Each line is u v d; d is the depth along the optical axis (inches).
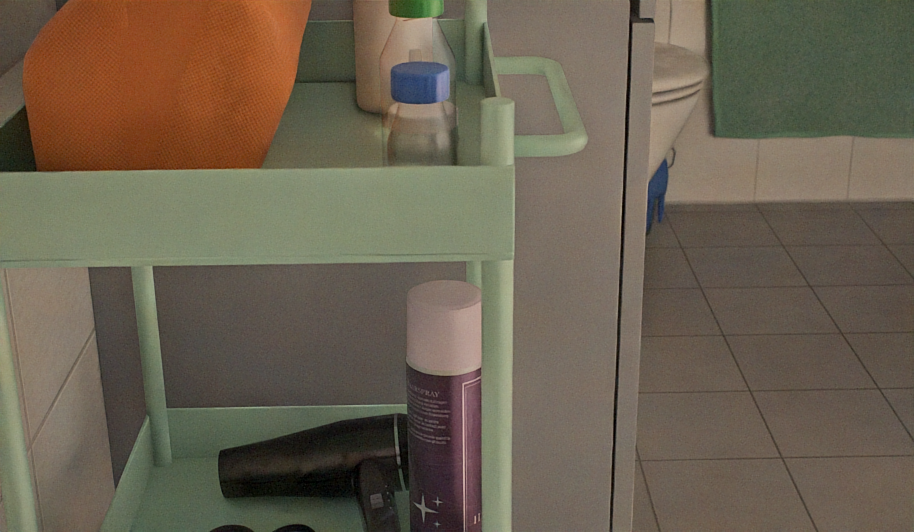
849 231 105.52
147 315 39.88
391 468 38.82
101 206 25.08
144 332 40.08
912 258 100.17
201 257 25.56
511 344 26.63
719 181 111.14
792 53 105.93
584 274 42.55
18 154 28.75
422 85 25.61
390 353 43.42
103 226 25.23
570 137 28.08
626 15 39.47
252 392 43.82
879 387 80.92
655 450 74.12
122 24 24.94
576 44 39.76
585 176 41.32
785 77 106.63
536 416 44.43
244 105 25.72
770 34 105.40
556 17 39.44
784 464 72.65
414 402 33.64
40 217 25.13
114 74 25.35
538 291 42.73
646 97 40.43
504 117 24.66
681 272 97.93
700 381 81.81
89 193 24.98
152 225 25.25
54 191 24.95
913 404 78.89
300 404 44.03
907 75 106.77
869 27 105.31
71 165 25.96
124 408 43.92
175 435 41.98
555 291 42.75
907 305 92.18
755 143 109.98
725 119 107.74
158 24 25.10
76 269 40.89
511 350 26.68
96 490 42.85
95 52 25.17
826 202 111.87
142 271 39.34
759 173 110.96
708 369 83.31
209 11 25.01
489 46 34.17
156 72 25.44
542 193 41.49
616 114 40.60
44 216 25.13
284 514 39.28
